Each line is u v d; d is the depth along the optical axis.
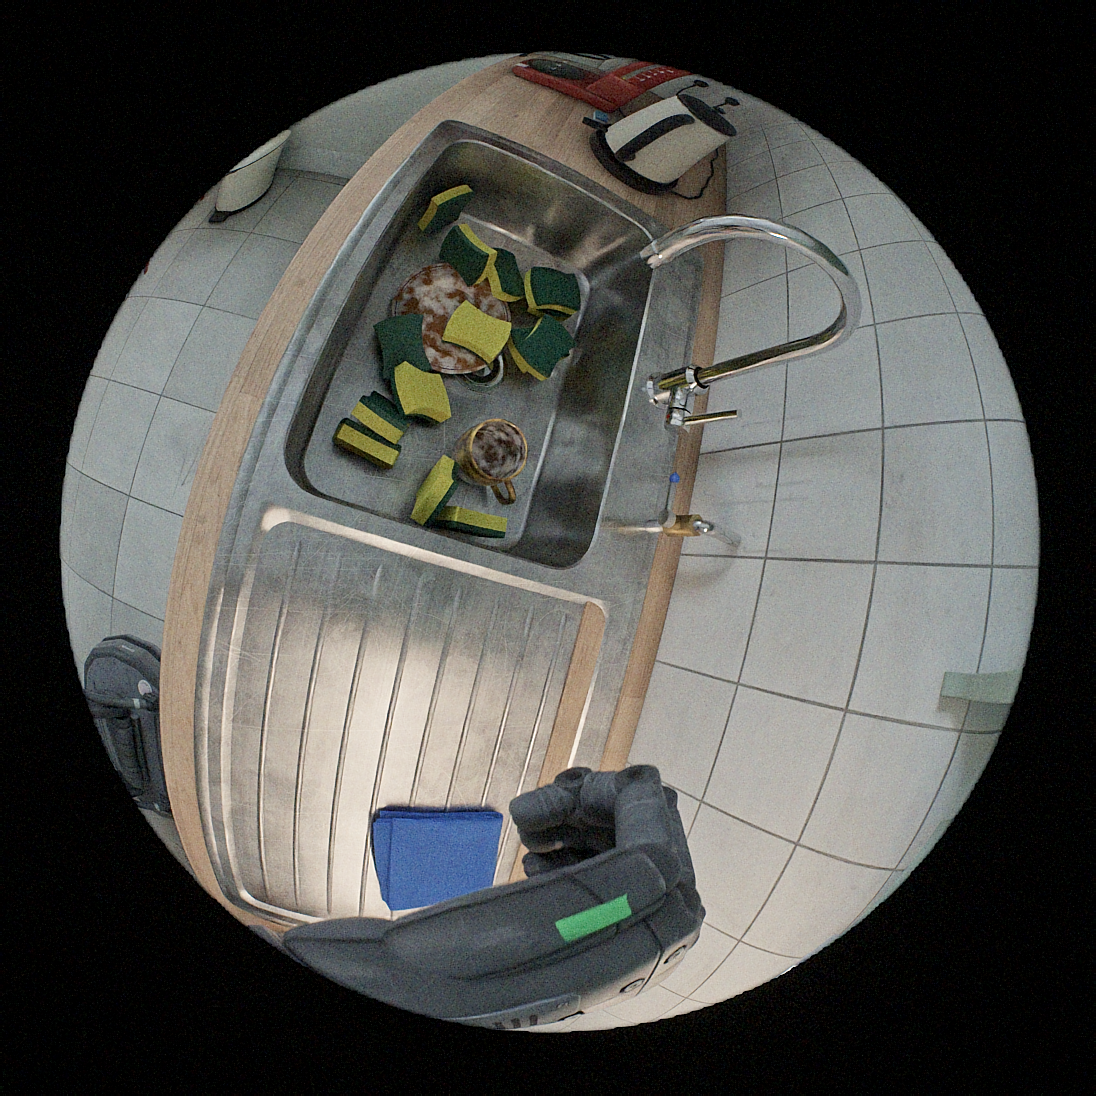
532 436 0.753
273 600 0.429
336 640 0.461
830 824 0.354
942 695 0.289
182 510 1.046
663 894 0.083
